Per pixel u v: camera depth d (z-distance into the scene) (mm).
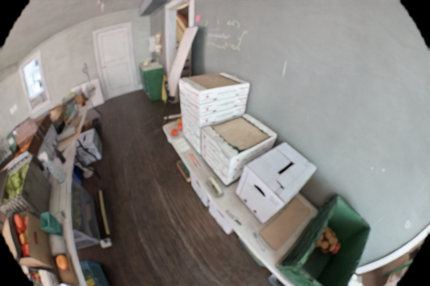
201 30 1348
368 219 477
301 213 863
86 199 1066
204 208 1388
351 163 604
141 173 1657
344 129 606
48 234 293
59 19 710
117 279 649
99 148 1788
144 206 1328
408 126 215
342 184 680
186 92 1066
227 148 899
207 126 1069
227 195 1005
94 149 1615
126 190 1441
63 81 2167
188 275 844
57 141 909
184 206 1388
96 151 1652
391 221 283
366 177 513
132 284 660
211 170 1178
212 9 1060
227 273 877
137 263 847
